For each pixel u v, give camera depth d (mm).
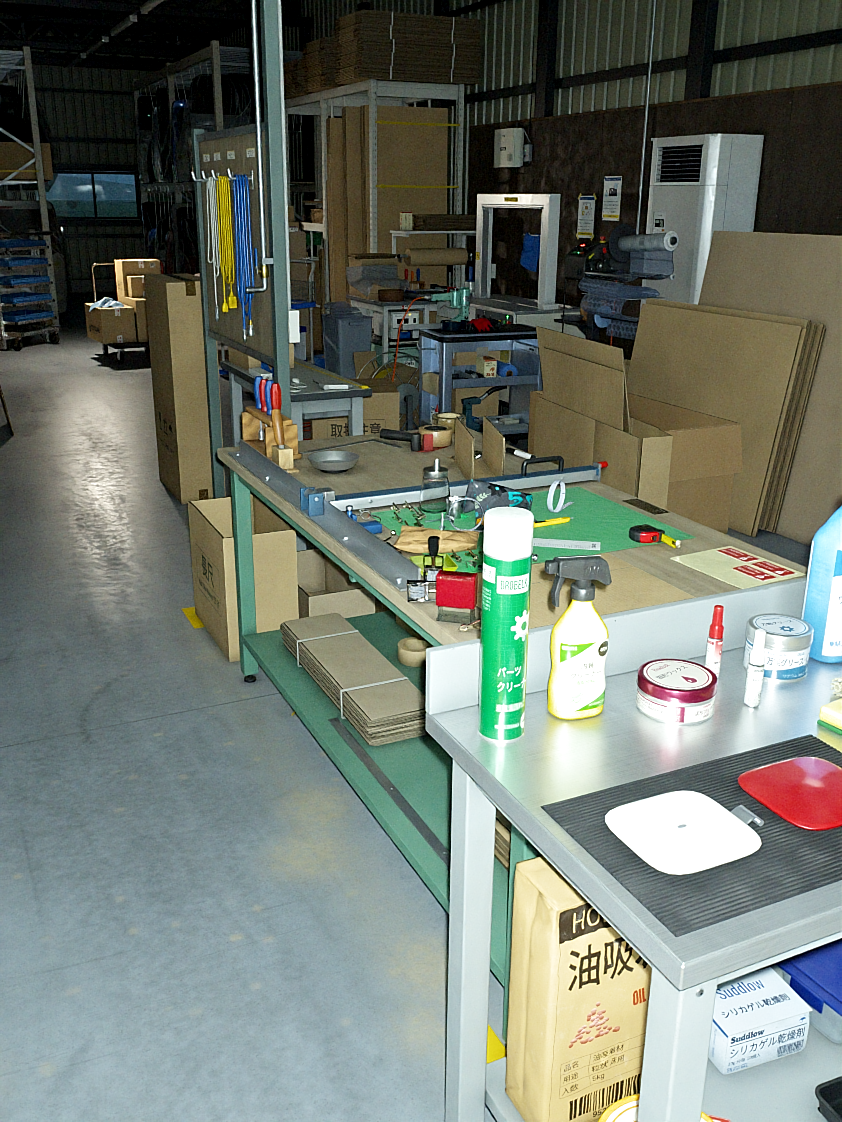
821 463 4855
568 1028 1530
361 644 3165
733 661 1675
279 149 3795
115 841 2641
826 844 1200
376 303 8422
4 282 10657
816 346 4865
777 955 1145
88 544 4879
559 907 1458
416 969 2210
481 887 1551
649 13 7005
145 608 4128
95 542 4908
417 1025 2061
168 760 3019
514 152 8298
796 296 5005
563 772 1349
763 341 4990
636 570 2215
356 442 3366
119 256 17542
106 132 16899
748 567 2244
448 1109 1719
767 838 1209
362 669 2997
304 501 2617
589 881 1150
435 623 1949
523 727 1435
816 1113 1655
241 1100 1889
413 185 9097
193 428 5423
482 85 9063
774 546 4906
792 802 1247
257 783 2903
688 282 6221
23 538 4959
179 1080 1931
